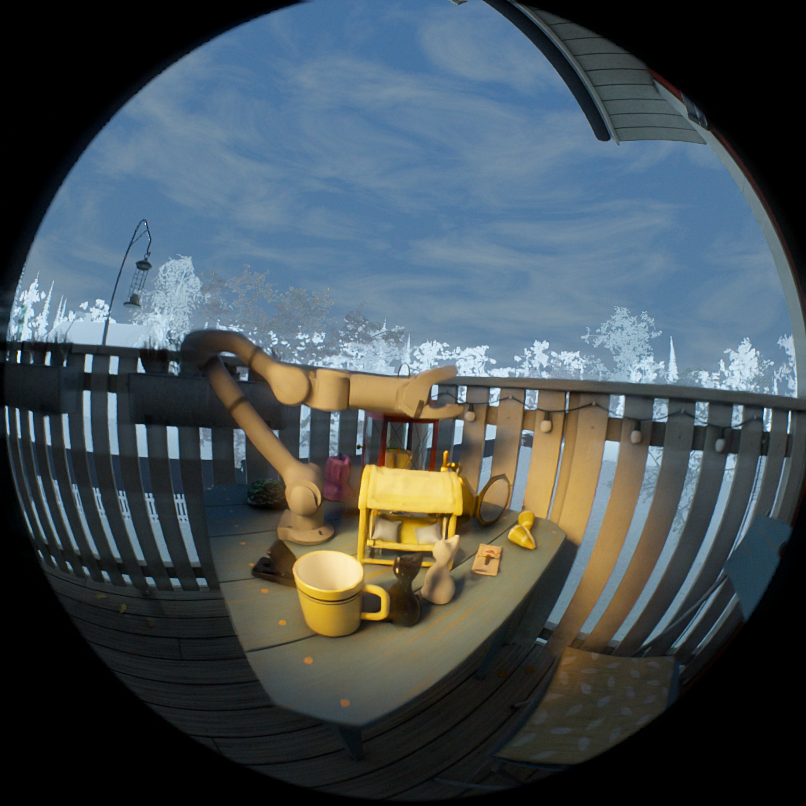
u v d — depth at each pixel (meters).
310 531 0.436
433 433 0.712
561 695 0.166
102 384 0.452
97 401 0.435
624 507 0.521
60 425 0.273
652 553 0.411
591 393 0.641
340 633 0.213
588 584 0.540
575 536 0.619
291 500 0.405
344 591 0.214
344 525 0.524
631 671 0.134
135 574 0.443
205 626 0.513
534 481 0.755
